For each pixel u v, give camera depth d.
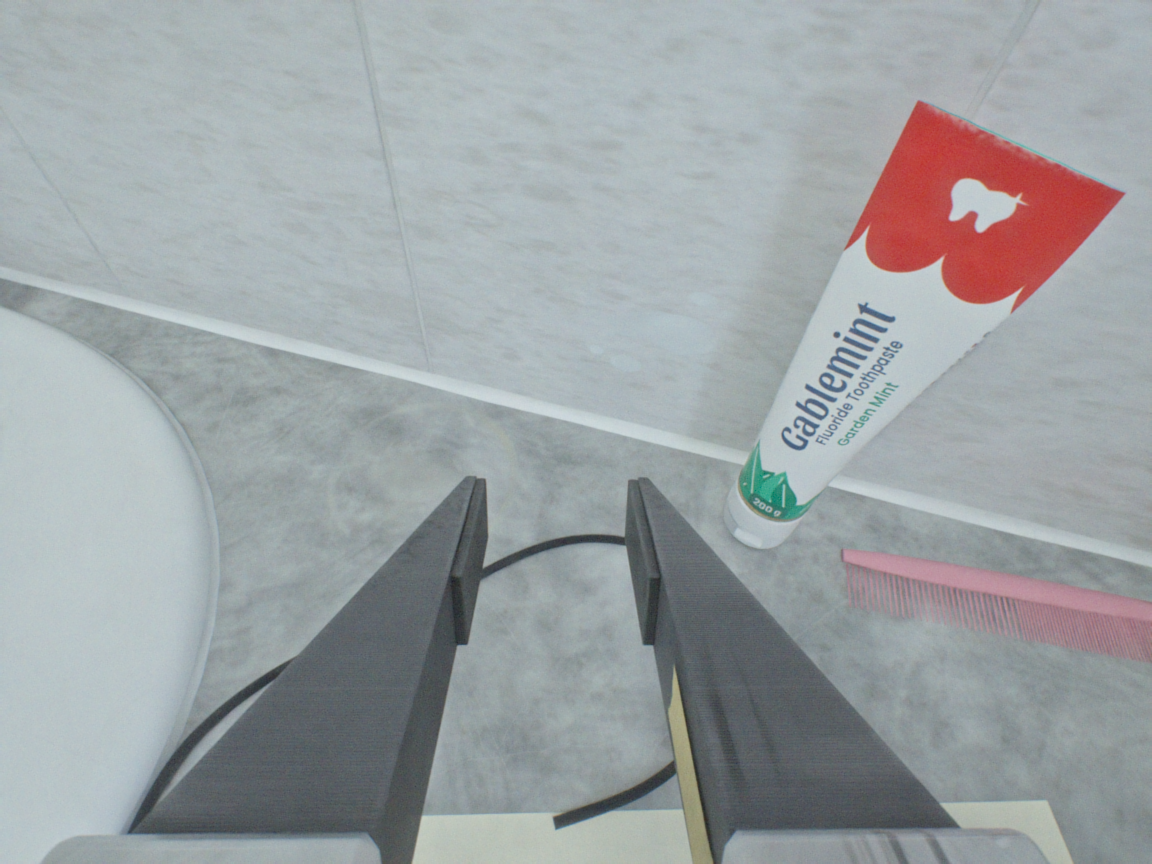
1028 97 0.175
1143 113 0.171
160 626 0.252
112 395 0.321
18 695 0.234
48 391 0.320
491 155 0.236
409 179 0.255
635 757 0.247
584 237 0.254
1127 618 0.292
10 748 0.223
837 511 0.321
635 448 0.338
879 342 0.204
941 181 0.163
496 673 0.263
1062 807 0.244
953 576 0.299
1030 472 0.290
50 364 0.331
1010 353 0.242
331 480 0.316
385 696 0.071
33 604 0.254
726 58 0.188
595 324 0.291
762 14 0.177
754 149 0.207
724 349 0.281
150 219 0.317
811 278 0.240
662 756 0.247
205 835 0.055
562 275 0.273
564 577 0.291
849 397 0.223
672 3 0.181
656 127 0.210
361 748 0.065
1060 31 0.162
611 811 0.235
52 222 0.341
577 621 0.279
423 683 0.076
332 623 0.083
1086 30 0.161
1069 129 0.179
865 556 0.303
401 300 0.314
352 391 0.352
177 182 0.291
